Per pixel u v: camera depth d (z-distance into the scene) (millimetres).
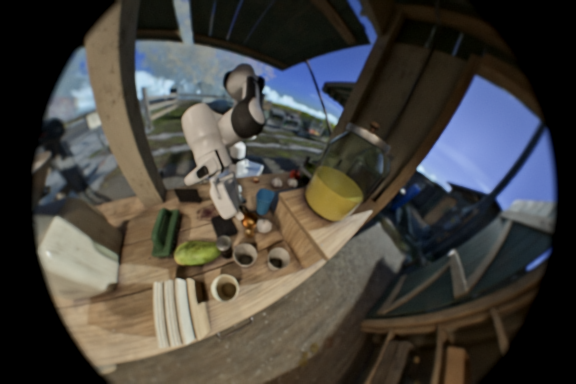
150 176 228
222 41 412
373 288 1143
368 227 2136
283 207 369
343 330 708
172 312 88
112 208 160
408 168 440
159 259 190
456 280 316
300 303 868
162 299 93
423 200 5197
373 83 460
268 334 586
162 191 309
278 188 629
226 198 209
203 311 155
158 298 89
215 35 340
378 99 489
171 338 57
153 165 248
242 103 203
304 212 346
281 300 848
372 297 1039
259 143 3447
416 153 390
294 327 681
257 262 322
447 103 196
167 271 183
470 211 1095
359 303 962
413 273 998
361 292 1077
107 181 602
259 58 730
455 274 366
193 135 179
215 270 254
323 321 765
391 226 2530
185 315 101
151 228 227
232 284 244
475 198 1540
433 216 4159
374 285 1181
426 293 503
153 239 167
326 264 1284
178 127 2718
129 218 193
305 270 351
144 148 188
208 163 207
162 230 220
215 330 144
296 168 2867
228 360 333
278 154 3197
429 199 4850
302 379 323
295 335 625
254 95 237
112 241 102
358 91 506
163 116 3205
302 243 326
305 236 309
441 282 455
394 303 701
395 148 510
